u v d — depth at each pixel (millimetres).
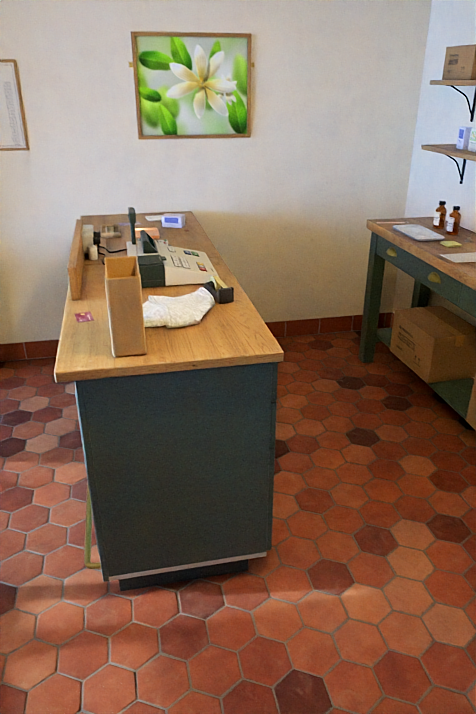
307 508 2437
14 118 3107
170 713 1652
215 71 3214
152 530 1913
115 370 1610
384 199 3757
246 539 2019
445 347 2944
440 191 3386
